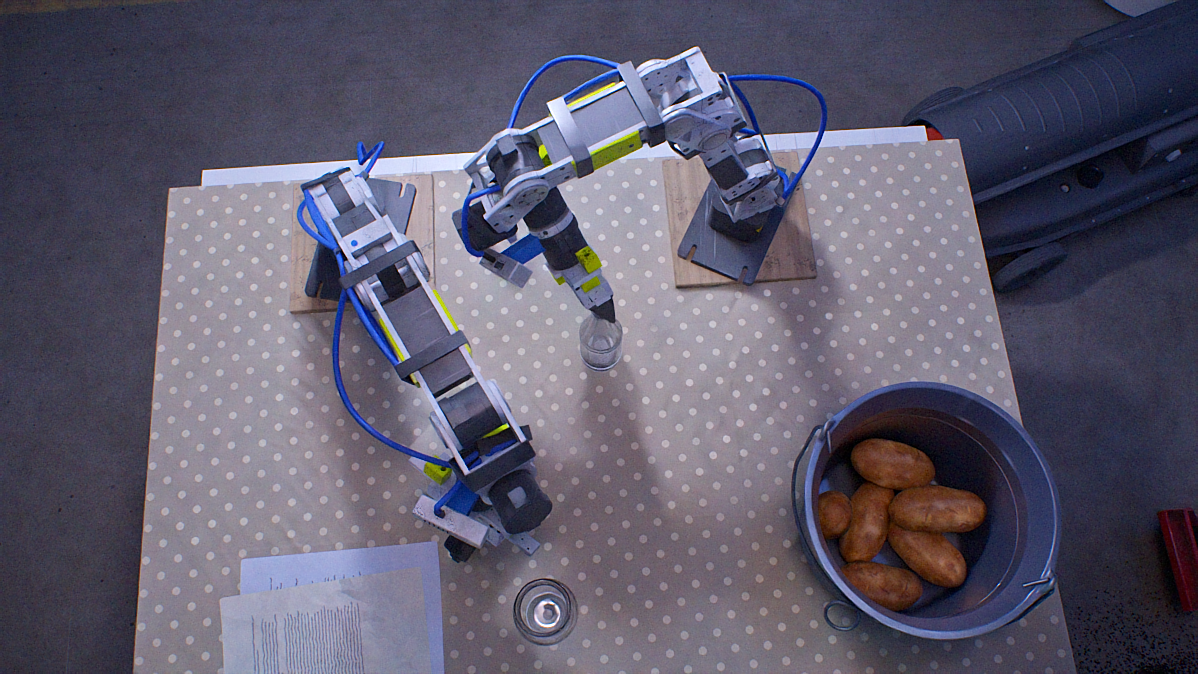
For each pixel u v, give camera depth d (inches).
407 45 99.77
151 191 93.81
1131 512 85.12
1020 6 102.76
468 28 100.58
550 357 57.20
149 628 51.78
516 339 57.53
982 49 100.86
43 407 86.56
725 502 54.56
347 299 57.21
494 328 57.73
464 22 100.82
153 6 100.89
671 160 61.08
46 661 79.48
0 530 82.91
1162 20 83.98
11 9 100.53
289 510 53.99
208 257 58.93
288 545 53.36
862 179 61.45
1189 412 88.24
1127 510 85.17
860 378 57.10
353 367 56.79
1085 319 91.07
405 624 52.05
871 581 50.18
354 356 57.01
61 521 83.27
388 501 54.25
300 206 50.99
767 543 53.85
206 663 51.25
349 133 96.26
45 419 86.20
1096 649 81.24
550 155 42.84
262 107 97.08
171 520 53.69
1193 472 86.40
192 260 58.84
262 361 56.81
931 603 52.26
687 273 58.55
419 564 53.10
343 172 52.29
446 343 41.97
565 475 54.91
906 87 99.14
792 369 57.21
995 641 52.31
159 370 56.52
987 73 99.89
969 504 50.38
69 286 90.42
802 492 54.82
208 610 52.14
